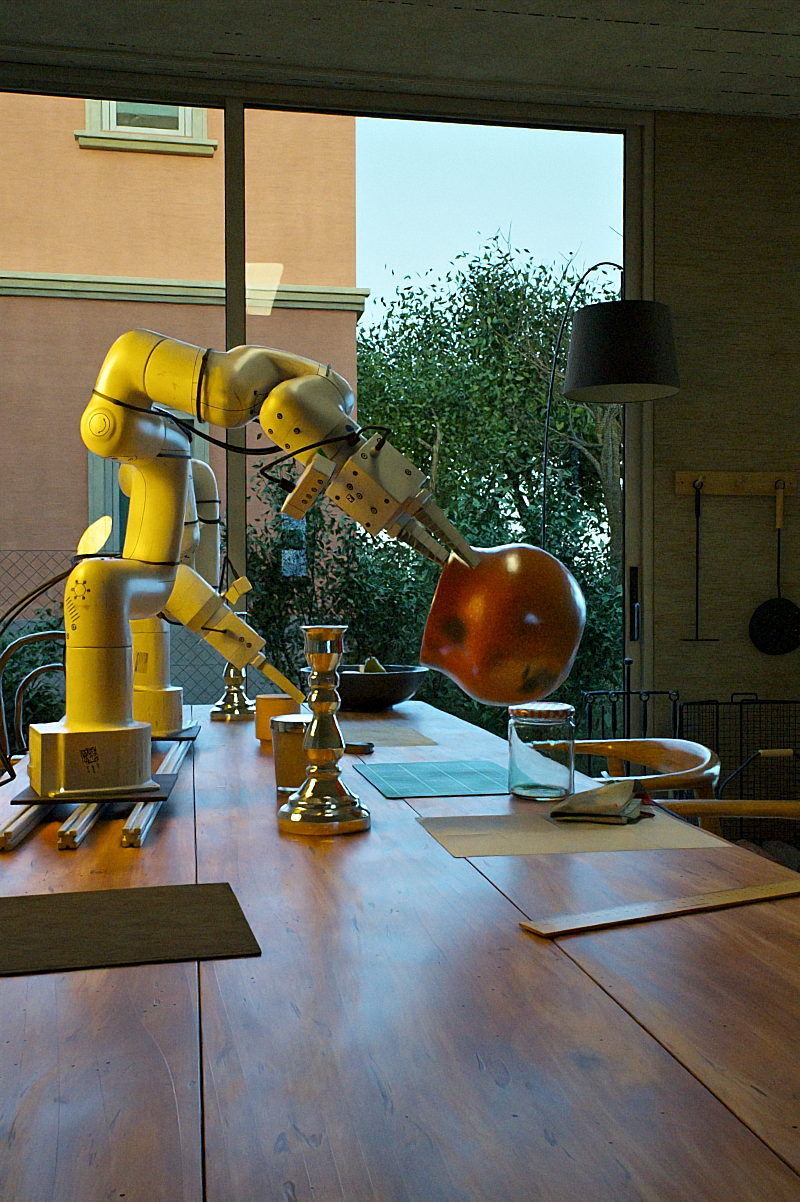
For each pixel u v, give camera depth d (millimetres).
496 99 4404
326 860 1152
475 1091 617
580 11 3758
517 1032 700
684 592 4533
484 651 1318
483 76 4209
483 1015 728
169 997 761
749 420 4577
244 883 1062
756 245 4579
